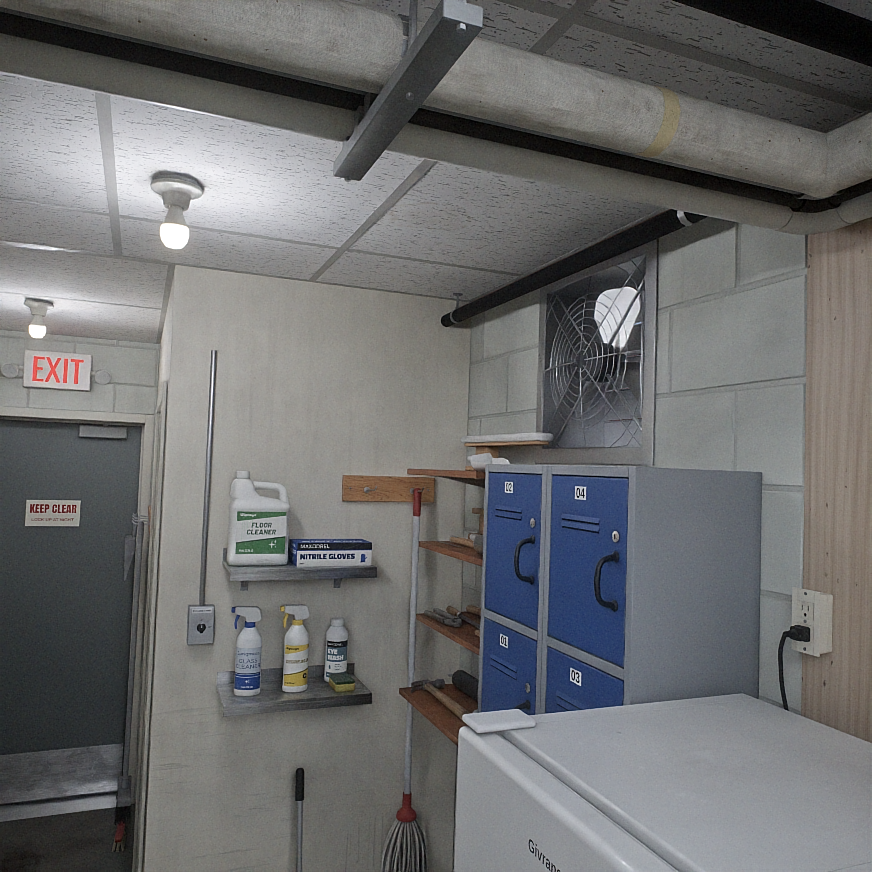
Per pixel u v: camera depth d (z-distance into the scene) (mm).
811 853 784
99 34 819
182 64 855
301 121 954
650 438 1753
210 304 2417
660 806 883
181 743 2347
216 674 2392
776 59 1101
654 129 937
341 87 887
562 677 1514
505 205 1741
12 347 3782
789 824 849
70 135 1449
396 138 999
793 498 1370
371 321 2621
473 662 2603
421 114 963
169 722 2335
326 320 2560
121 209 1873
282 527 2320
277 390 2491
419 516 2585
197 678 2370
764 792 933
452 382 2732
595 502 1437
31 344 3814
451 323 2668
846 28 873
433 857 2654
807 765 1027
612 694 1356
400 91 786
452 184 1630
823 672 1293
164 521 2346
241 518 2274
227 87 908
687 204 1190
